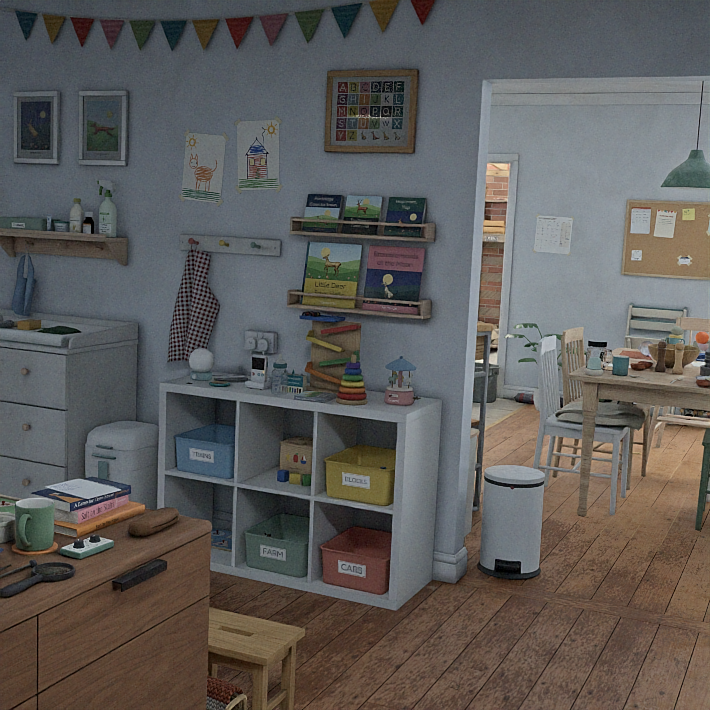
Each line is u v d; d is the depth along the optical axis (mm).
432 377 4214
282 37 4345
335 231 4265
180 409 4397
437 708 3169
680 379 5160
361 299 4211
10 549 2190
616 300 8295
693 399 5041
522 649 3635
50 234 4765
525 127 8465
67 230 4822
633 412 5491
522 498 4326
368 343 4320
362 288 4306
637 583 4363
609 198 8236
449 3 4023
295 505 4552
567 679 3413
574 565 4557
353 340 4176
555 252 8464
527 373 8671
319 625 3765
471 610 3977
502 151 8567
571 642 3716
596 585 4316
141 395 4848
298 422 4502
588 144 8263
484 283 12069
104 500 2399
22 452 4516
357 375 3986
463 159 4063
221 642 2936
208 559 2454
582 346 6343
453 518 4238
